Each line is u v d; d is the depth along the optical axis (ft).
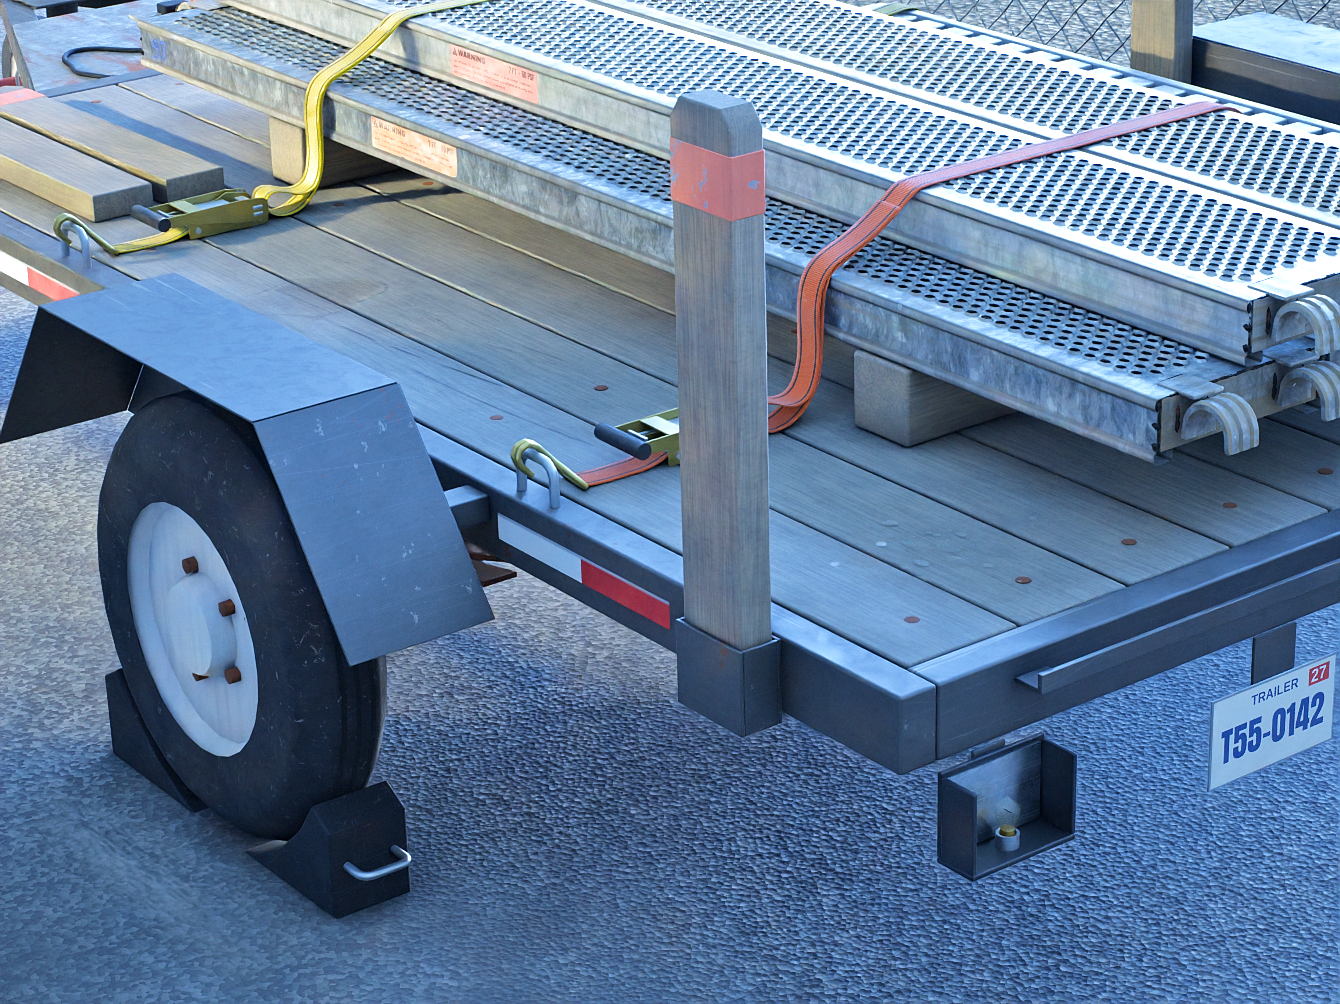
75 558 14.552
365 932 11.386
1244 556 10.325
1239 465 11.048
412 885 11.690
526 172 12.810
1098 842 11.842
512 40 13.630
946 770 9.617
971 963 11.075
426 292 12.992
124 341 11.478
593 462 11.230
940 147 12.013
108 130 14.882
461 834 12.038
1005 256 11.243
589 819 12.120
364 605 10.677
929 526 10.632
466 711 12.998
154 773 12.445
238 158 14.839
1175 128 12.164
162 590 12.059
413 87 13.916
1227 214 11.161
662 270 13.155
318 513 10.706
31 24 17.655
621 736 12.753
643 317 12.631
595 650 13.498
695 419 9.680
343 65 13.980
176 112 15.604
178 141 15.132
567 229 12.672
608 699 13.064
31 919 11.532
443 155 13.300
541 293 12.934
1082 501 10.788
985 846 9.777
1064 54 14.978
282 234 13.759
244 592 11.311
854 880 11.634
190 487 11.449
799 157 12.031
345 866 11.414
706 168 9.303
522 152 12.948
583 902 11.541
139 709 12.326
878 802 12.181
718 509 9.704
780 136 12.206
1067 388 10.533
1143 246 10.863
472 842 11.978
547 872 11.752
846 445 11.316
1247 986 10.881
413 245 13.560
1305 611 10.494
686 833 11.997
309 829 11.452
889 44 13.430
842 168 11.841
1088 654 9.748
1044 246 11.067
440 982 11.057
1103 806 12.099
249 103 14.514
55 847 12.028
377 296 12.963
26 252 13.708
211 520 11.379
